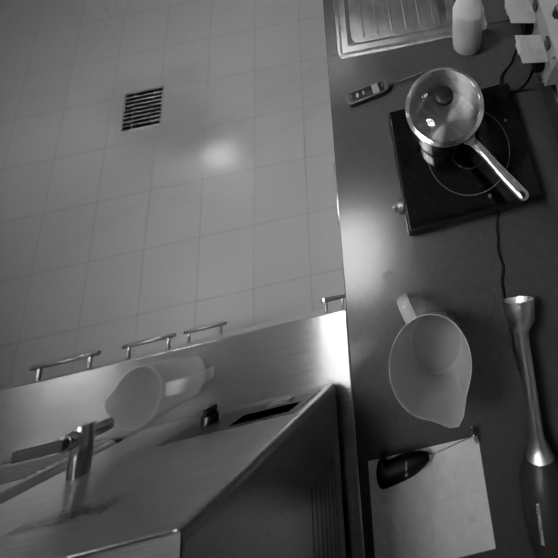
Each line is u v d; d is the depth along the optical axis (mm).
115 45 2048
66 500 406
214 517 327
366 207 796
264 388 688
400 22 961
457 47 893
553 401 669
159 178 1781
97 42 2058
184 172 1787
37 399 691
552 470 574
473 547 604
